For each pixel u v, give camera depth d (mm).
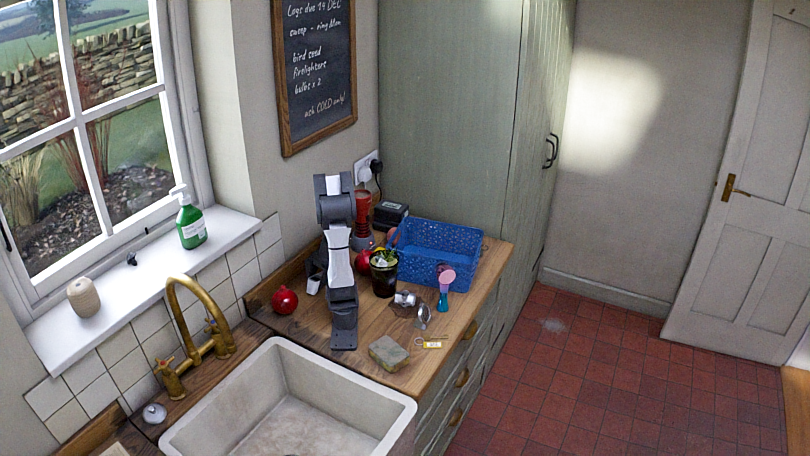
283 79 1159
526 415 1974
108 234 1006
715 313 2108
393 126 1658
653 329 2410
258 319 1272
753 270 1898
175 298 949
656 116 2049
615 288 2580
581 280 2676
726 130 1868
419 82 1526
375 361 1148
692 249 2225
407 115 1608
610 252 2512
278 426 1212
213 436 1042
